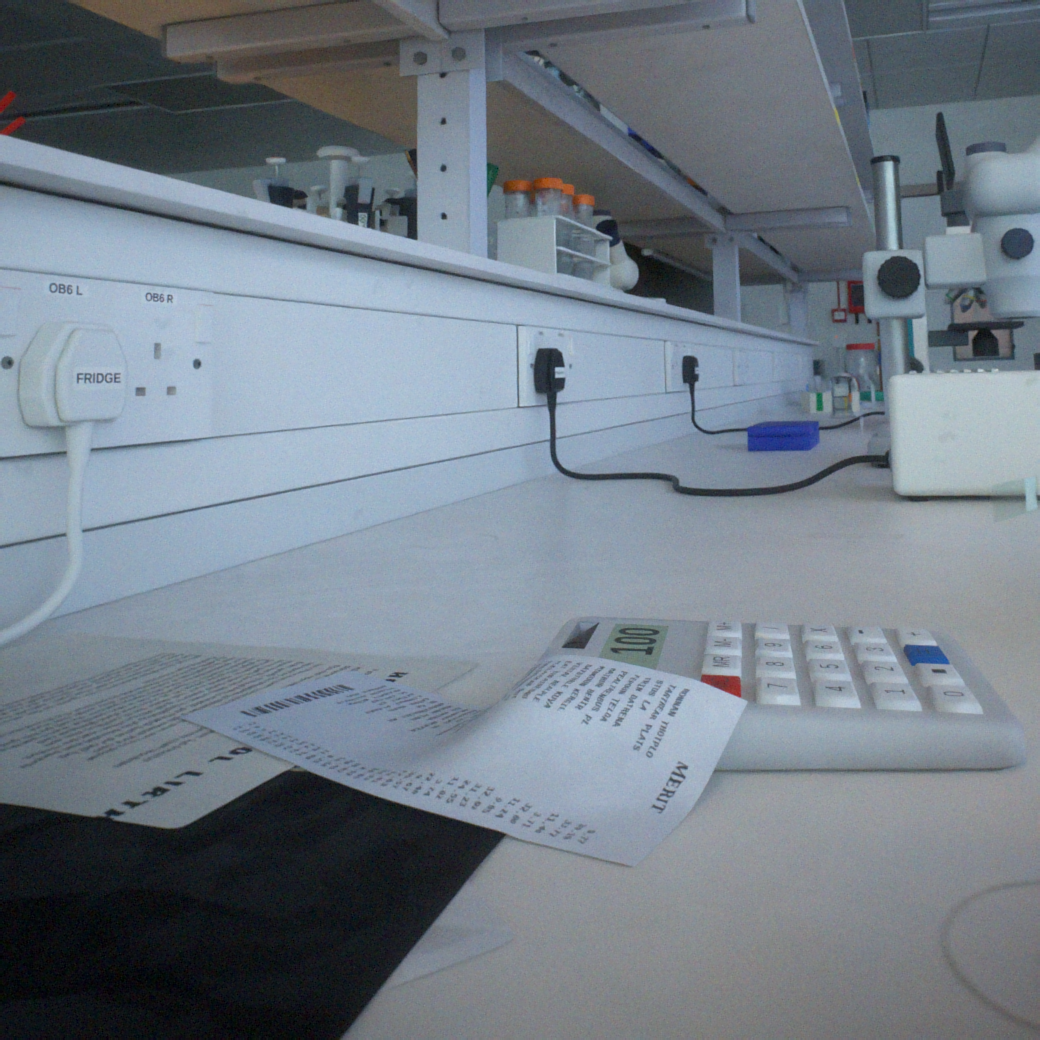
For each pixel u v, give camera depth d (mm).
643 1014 166
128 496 516
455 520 764
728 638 332
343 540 681
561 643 329
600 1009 168
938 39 4985
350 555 621
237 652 397
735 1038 159
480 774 253
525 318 1056
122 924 195
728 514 753
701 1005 168
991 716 268
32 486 461
